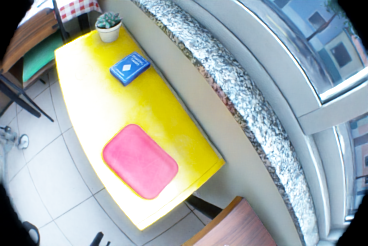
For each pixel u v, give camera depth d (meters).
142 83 0.344
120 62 0.322
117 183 0.257
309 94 0.151
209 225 0.255
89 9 0.415
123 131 0.284
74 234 0.559
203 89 0.284
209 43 0.219
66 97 0.268
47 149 0.696
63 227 0.542
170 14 0.220
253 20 0.160
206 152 0.339
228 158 0.346
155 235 0.773
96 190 0.759
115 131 0.289
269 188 0.264
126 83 0.319
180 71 0.313
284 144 0.204
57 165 0.699
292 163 0.199
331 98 0.123
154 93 0.345
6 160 0.328
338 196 0.153
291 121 0.195
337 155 0.152
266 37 0.162
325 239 0.153
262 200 0.309
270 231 0.351
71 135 0.806
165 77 0.385
